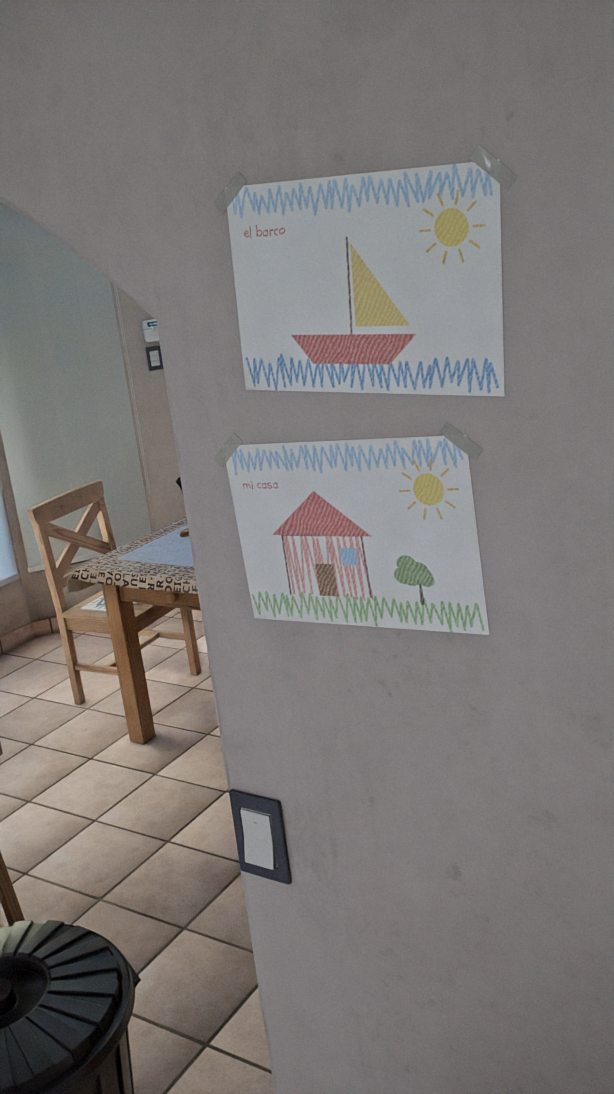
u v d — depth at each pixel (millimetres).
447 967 1230
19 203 1212
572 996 1144
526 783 1088
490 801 1120
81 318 5166
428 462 1029
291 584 1173
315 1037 1400
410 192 951
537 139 876
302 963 1367
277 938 1378
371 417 1049
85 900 3235
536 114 870
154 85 1062
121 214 1137
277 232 1039
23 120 1169
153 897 3208
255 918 1389
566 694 1029
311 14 948
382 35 919
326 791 1246
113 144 1113
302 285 1042
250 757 1297
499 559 1022
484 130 898
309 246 1024
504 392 963
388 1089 1354
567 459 952
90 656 5152
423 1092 1320
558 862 1098
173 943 2989
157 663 4968
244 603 1221
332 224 1003
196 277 1110
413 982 1268
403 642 1116
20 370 5114
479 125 899
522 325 934
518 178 895
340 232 1001
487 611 1048
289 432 1109
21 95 1159
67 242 1192
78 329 5173
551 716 1046
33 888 3328
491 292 939
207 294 1109
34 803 3844
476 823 1140
